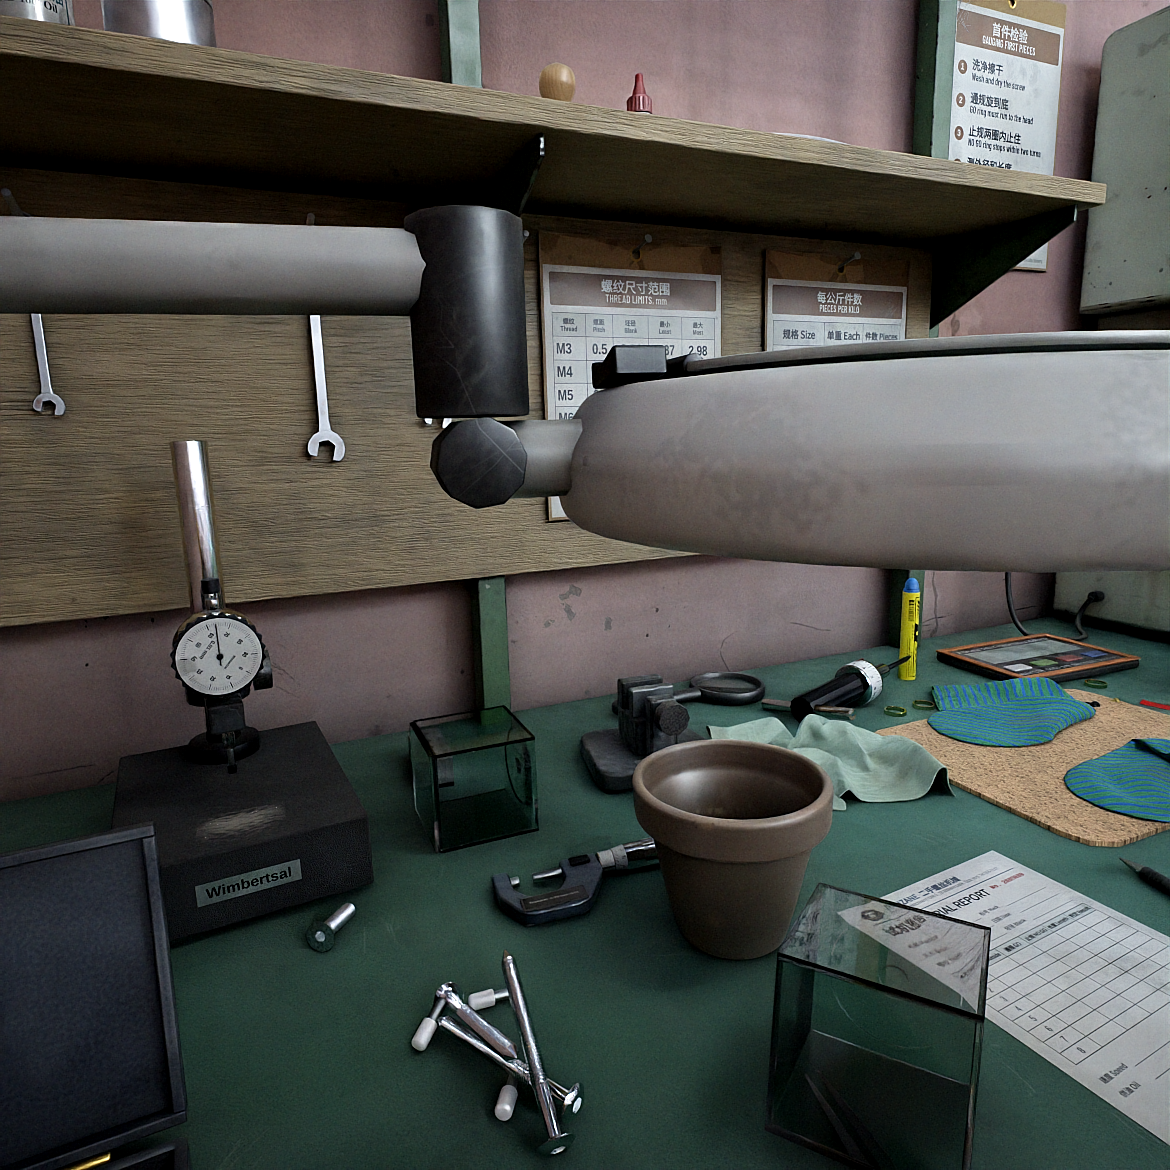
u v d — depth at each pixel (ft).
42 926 1.052
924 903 1.617
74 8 2.012
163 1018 1.077
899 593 3.393
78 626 2.240
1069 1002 1.333
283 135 1.807
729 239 2.682
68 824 2.054
